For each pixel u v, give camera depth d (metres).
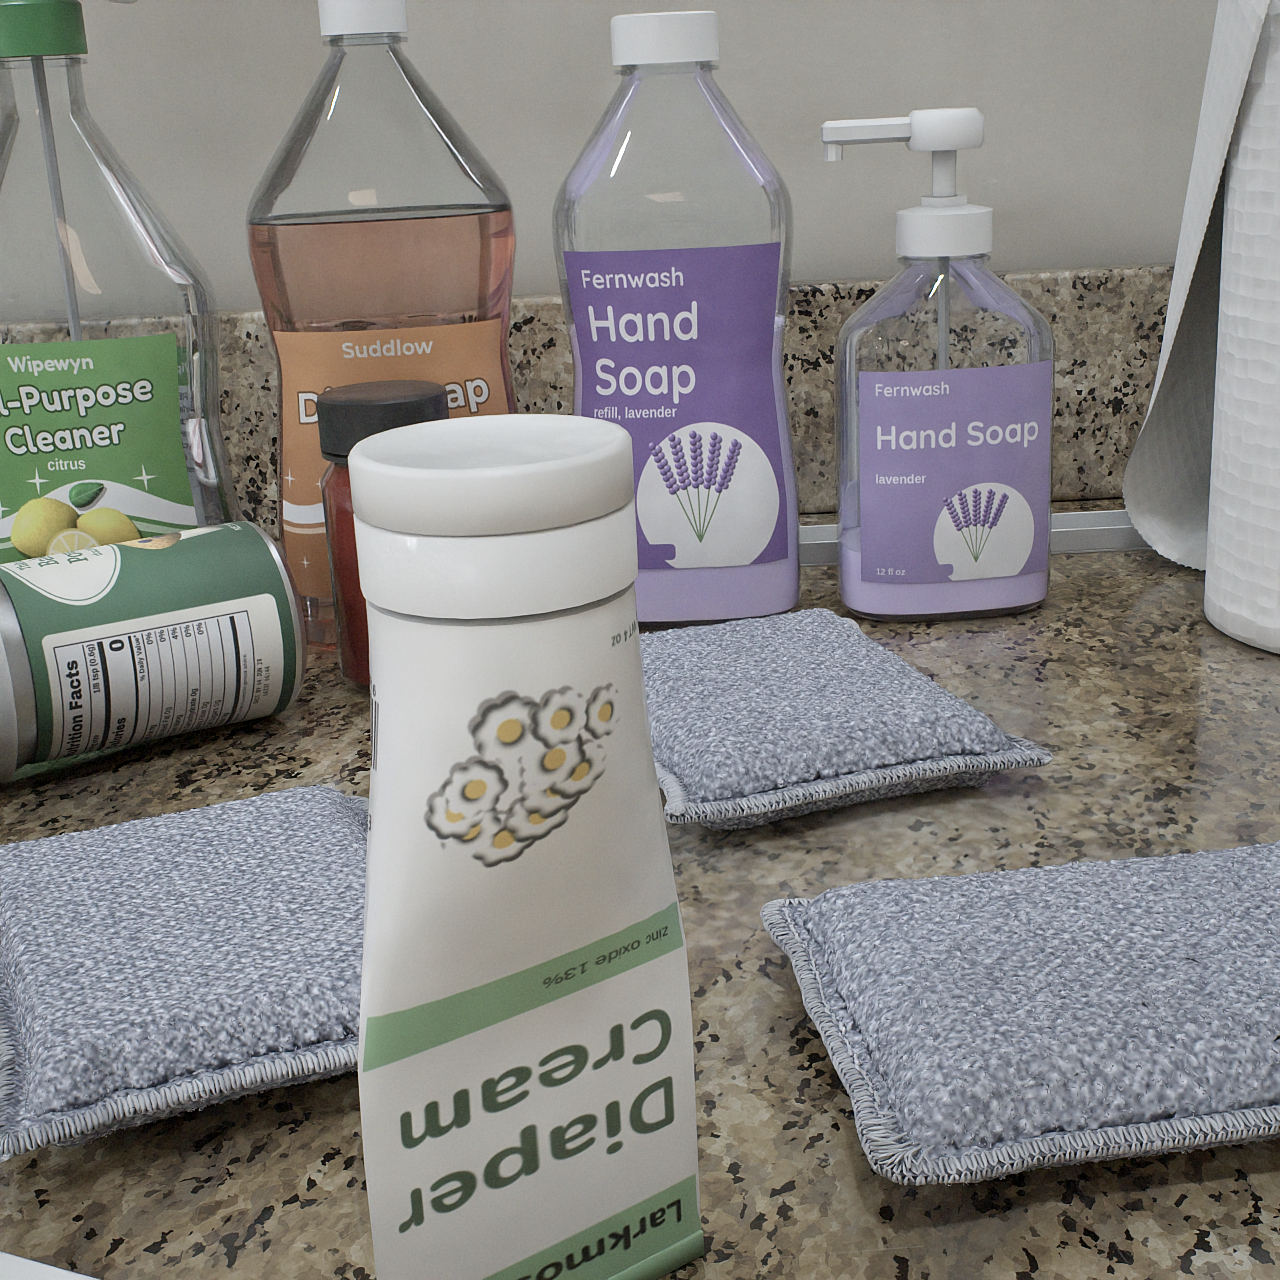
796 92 0.777
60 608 0.526
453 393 0.626
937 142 0.612
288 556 0.647
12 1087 0.348
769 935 0.405
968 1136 0.320
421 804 0.251
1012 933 0.373
